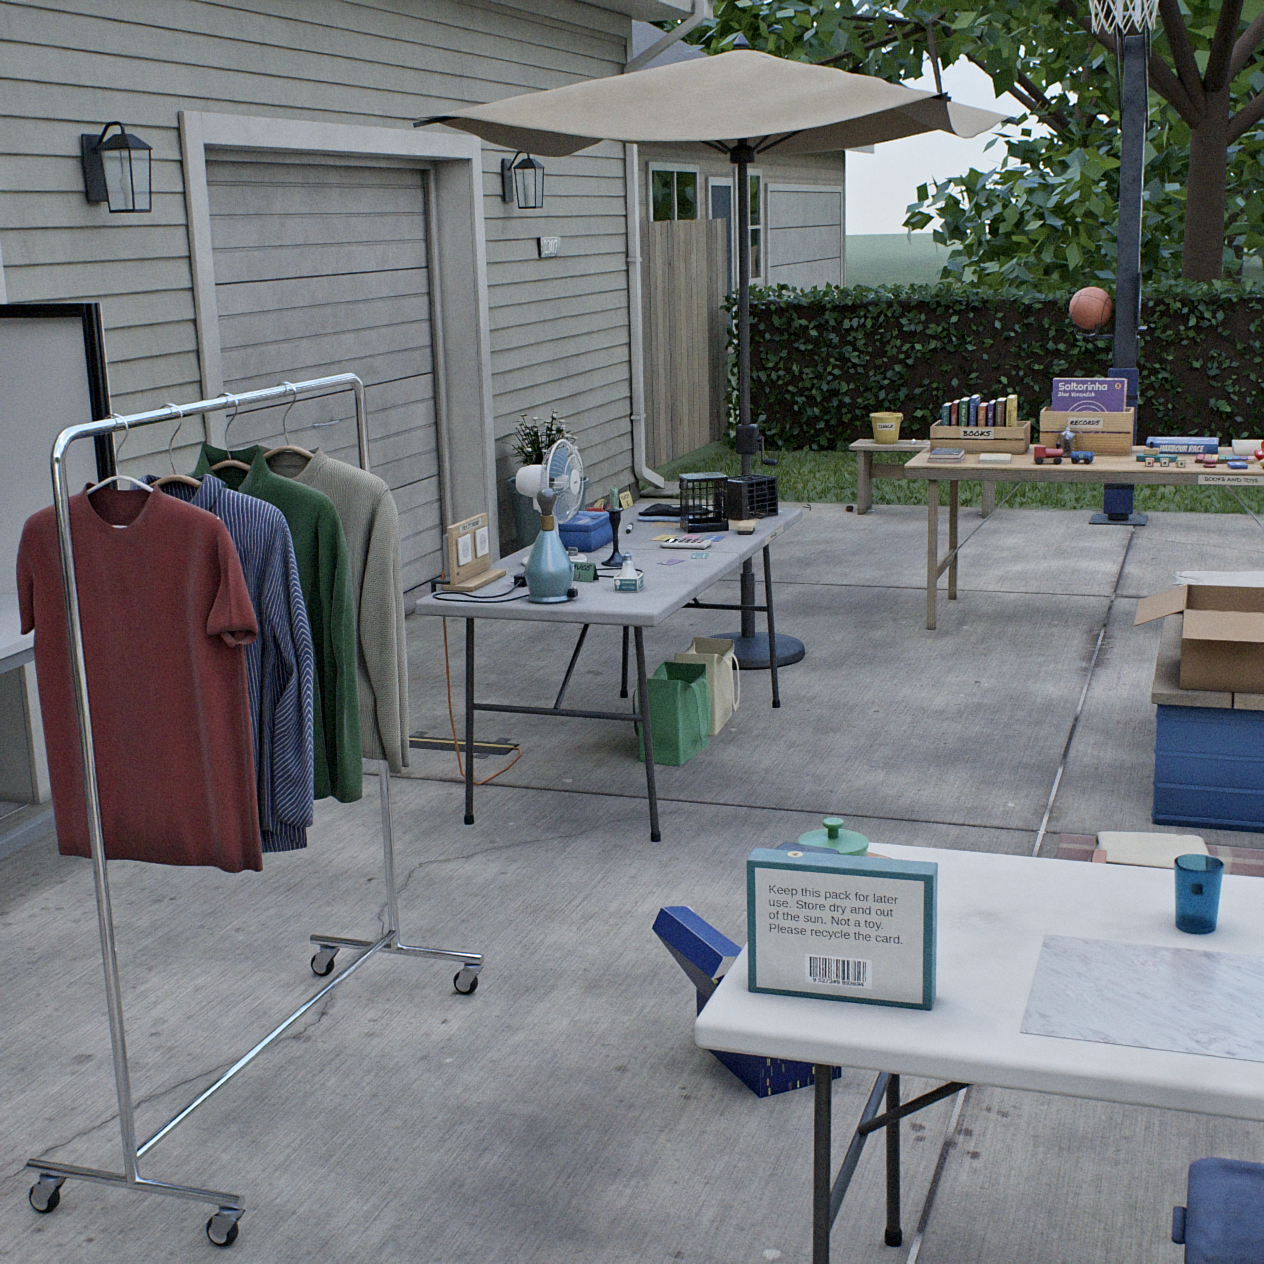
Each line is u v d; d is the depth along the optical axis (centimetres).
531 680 698.9
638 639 501.0
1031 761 579.0
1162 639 561.8
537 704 664.0
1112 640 736.8
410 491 868.7
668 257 1254.4
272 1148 348.9
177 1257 312.8
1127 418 751.8
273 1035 365.2
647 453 1231.2
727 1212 322.0
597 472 1063.0
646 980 421.0
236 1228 315.0
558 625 792.5
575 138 708.3
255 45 671.2
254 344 723.2
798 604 821.4
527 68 928.4
